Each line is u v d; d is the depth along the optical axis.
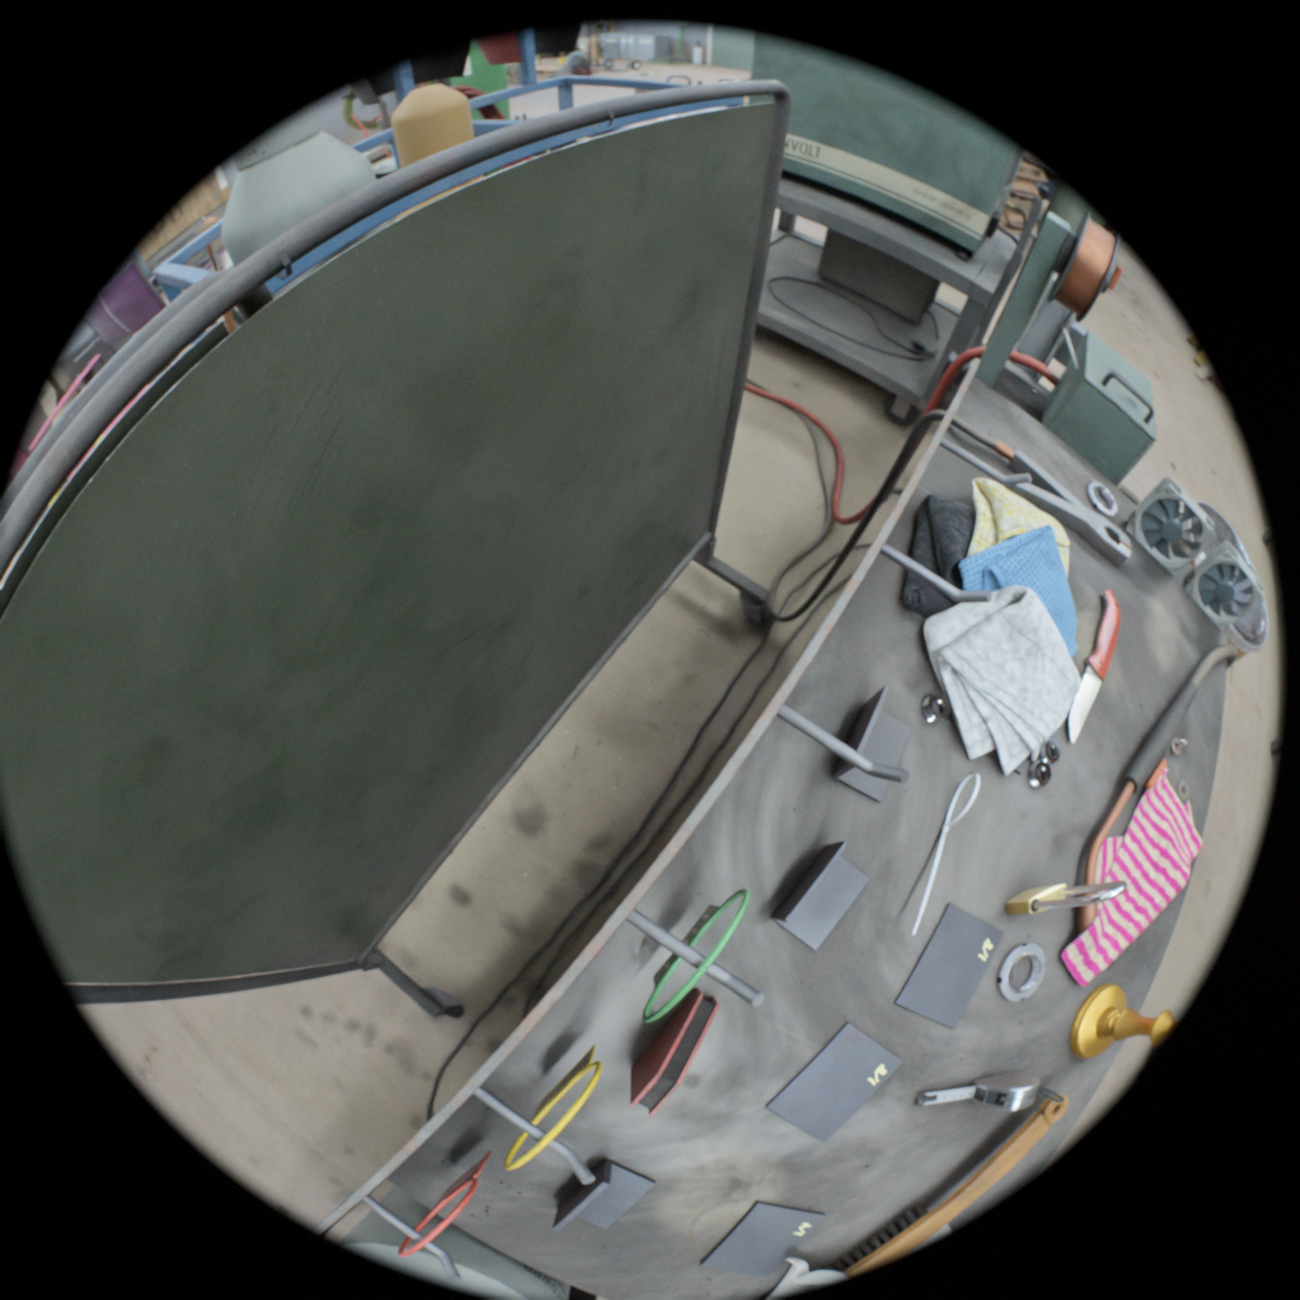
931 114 0.744
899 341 1.646
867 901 0.441
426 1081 1.063
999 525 0.501
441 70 0.540
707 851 0.460
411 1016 1.126
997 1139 0.334
